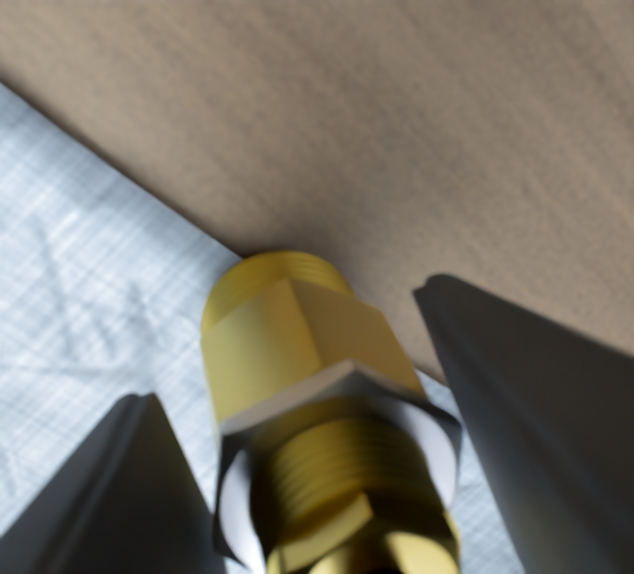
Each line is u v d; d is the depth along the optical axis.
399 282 0.092
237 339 0.075
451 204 0.089
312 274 0.082
